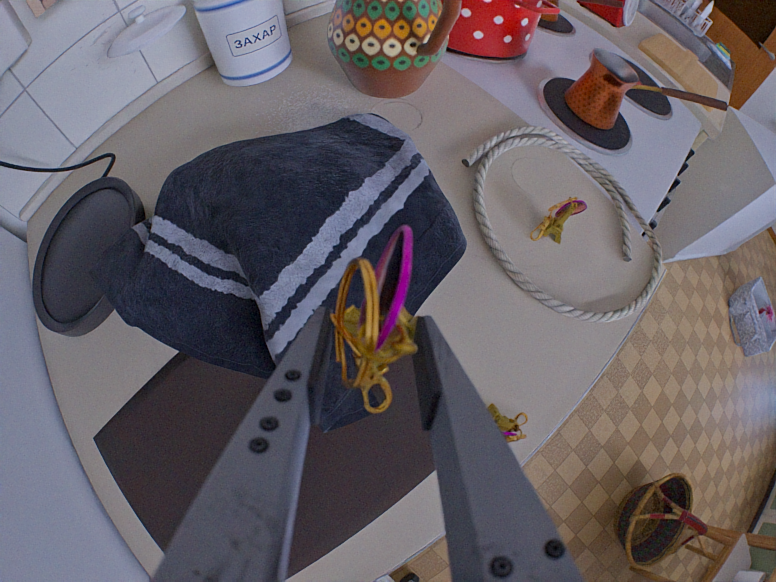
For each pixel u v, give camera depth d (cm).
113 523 19.4
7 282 21.8
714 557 57.5
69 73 21.2
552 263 27.2
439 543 90.1
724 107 21.7
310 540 20.1
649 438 99.3
